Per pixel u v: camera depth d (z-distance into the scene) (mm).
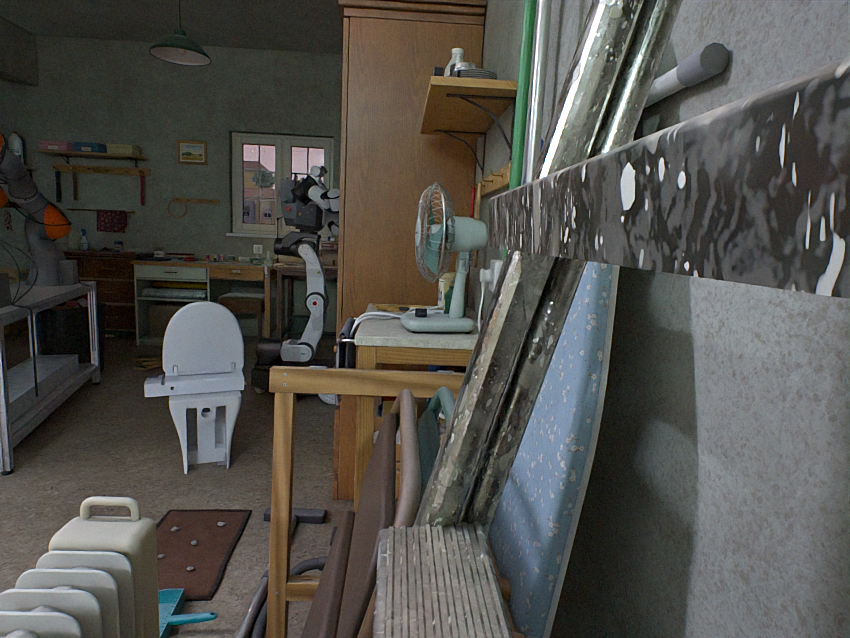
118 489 2157
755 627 394
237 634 1382
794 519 361
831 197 67
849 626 315
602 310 498
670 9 310
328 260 5225
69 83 4880
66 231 3113
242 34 4542
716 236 91
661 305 554
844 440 324
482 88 1242
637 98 318
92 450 2510
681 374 510
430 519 354
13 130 4926
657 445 550
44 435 2656
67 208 4976
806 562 349
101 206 5063
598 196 144
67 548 790
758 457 399
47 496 2077
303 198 3160
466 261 1399
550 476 511
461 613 272
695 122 97
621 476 632
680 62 490
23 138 4940
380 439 788
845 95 64
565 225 174
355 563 598
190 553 1744
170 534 1845
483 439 345
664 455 535
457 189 1979
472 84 1234
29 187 2885
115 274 4798
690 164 98
